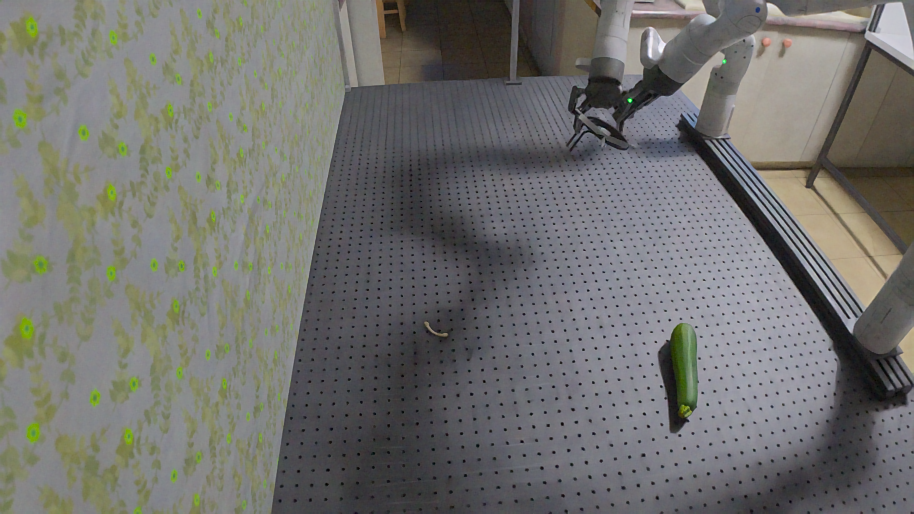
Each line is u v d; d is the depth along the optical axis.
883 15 1.893
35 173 0.320
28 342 0.303
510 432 0.838
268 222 0.869
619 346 0.968
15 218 0.299
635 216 1.250
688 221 1.233
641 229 1.213
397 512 0.742
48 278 0.330
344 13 2.406
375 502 0.754
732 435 0.808
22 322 0.299
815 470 0.744
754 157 2.573
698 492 0.740
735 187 1.307
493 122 1.617
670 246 1.165
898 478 0.710
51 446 0.311
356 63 2.713
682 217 1.243
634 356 0.942
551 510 0.737
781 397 0.854
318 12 1.387
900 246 1.888
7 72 0.290
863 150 2.555
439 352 0.965
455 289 1.085
